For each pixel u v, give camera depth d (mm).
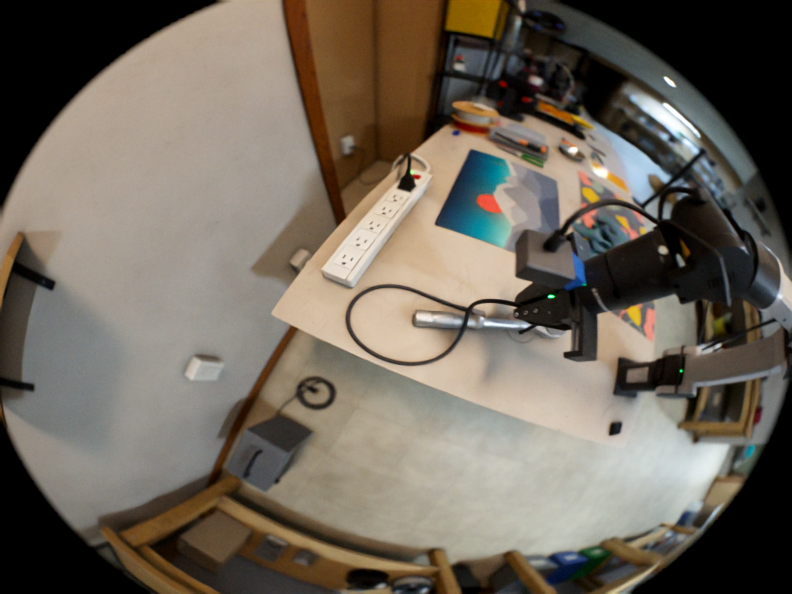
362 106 908
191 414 578
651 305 383
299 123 399
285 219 621
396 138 1230
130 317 297
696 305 1229
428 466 929
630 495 736
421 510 847
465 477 907
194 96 147
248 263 584
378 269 387
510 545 721
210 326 552
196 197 321
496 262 397
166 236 308
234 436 915
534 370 342
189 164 256
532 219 430
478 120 485
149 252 288
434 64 580
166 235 307
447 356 348
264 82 225
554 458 917
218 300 541
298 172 534
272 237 617
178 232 330
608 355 348
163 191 246
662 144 1906
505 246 405
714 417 553
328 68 513
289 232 676
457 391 333
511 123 595
